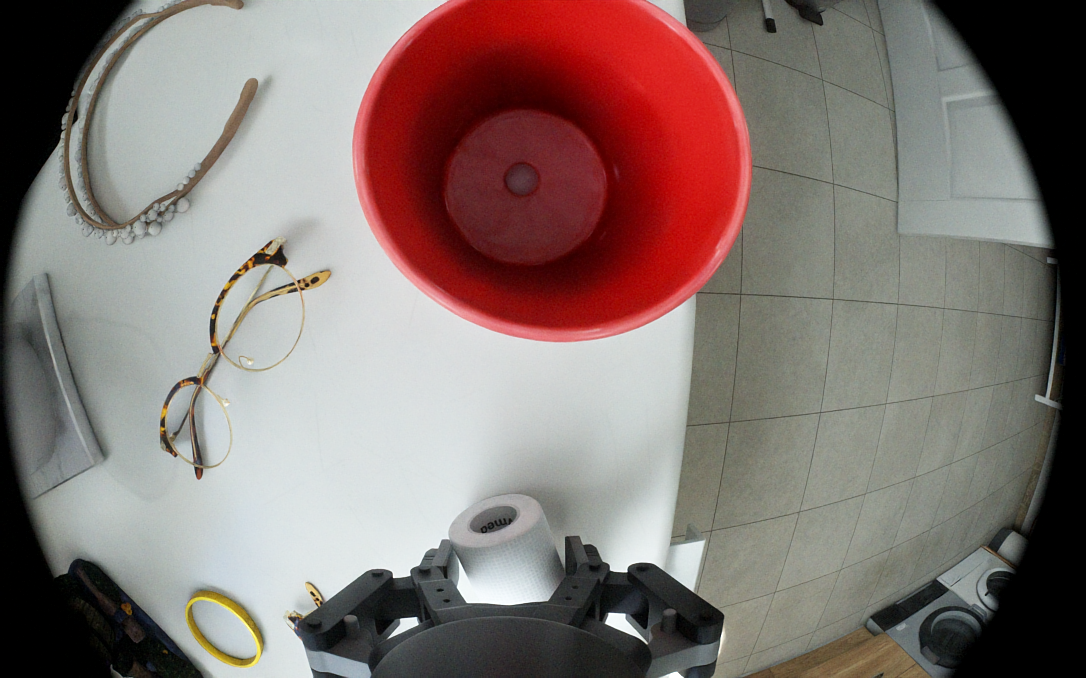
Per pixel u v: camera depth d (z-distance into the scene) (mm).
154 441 205
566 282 175
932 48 830
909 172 1082
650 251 156
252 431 213
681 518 1238
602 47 138
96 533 207
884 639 1335
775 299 1155
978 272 1278
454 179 197
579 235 209
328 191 198
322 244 202
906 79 1000
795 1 969
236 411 210
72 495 200
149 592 220
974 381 1373
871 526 1393
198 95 175
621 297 140
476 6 109
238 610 226
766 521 1289
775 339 1175
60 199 167
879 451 1321
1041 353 1501
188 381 185
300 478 220
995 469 1553
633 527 249
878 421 1294
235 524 220
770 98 1052
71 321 183
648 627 155
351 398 217
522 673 75
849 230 1152
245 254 197
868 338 1226
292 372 211
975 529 1624
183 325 198
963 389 1364
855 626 1534
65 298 180
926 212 1027
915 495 1415
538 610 133
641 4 110
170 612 225
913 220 1089
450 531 210
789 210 1116
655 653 123
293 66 182
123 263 185
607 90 163
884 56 1063
